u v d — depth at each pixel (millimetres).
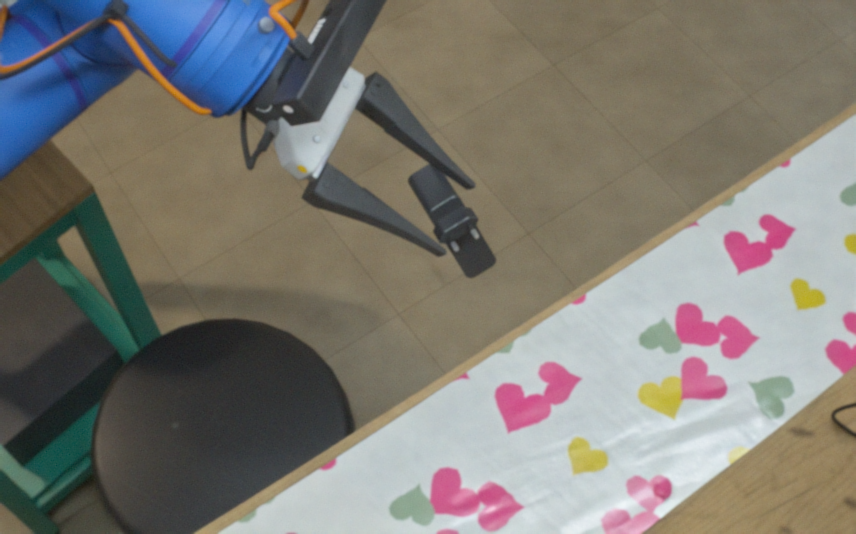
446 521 982
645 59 2403
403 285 2124
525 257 2156
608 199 2223
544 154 2275
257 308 2097
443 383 1049
